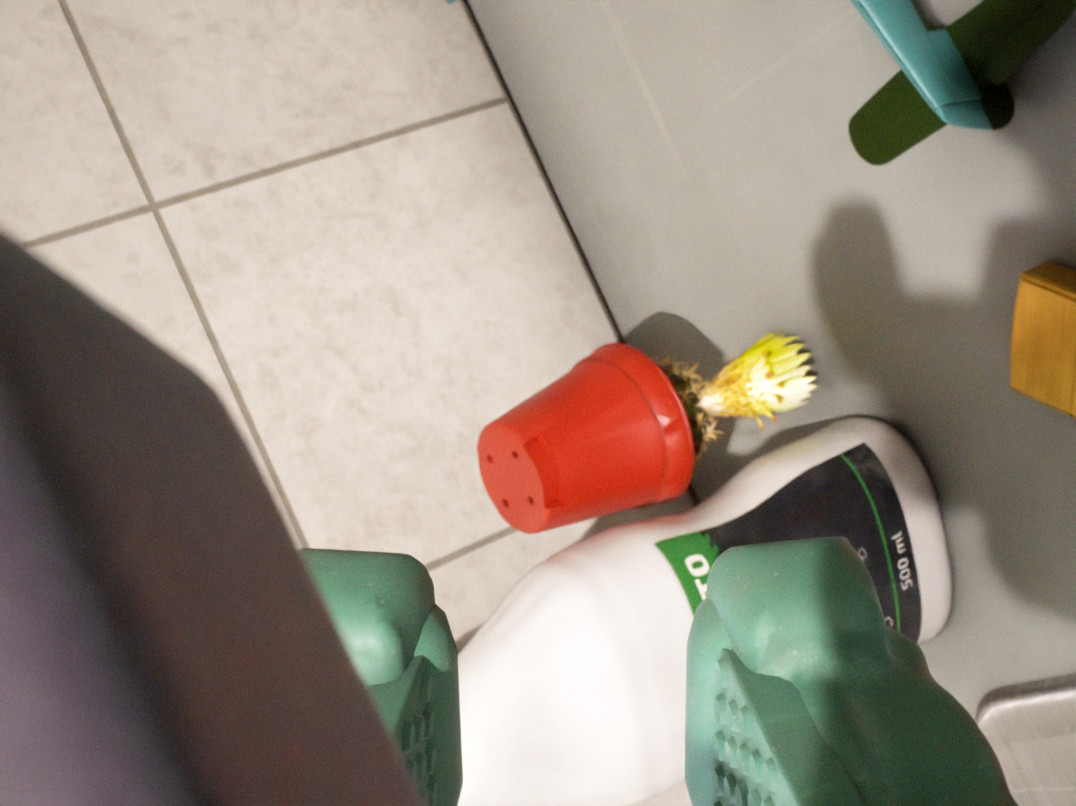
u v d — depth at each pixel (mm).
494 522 657
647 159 650
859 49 550
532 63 687
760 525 554
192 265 632
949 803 160
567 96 677
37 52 627
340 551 183
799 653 175
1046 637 569
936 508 583
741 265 628
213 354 627
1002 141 517
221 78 655
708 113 615
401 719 170
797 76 575
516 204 697
